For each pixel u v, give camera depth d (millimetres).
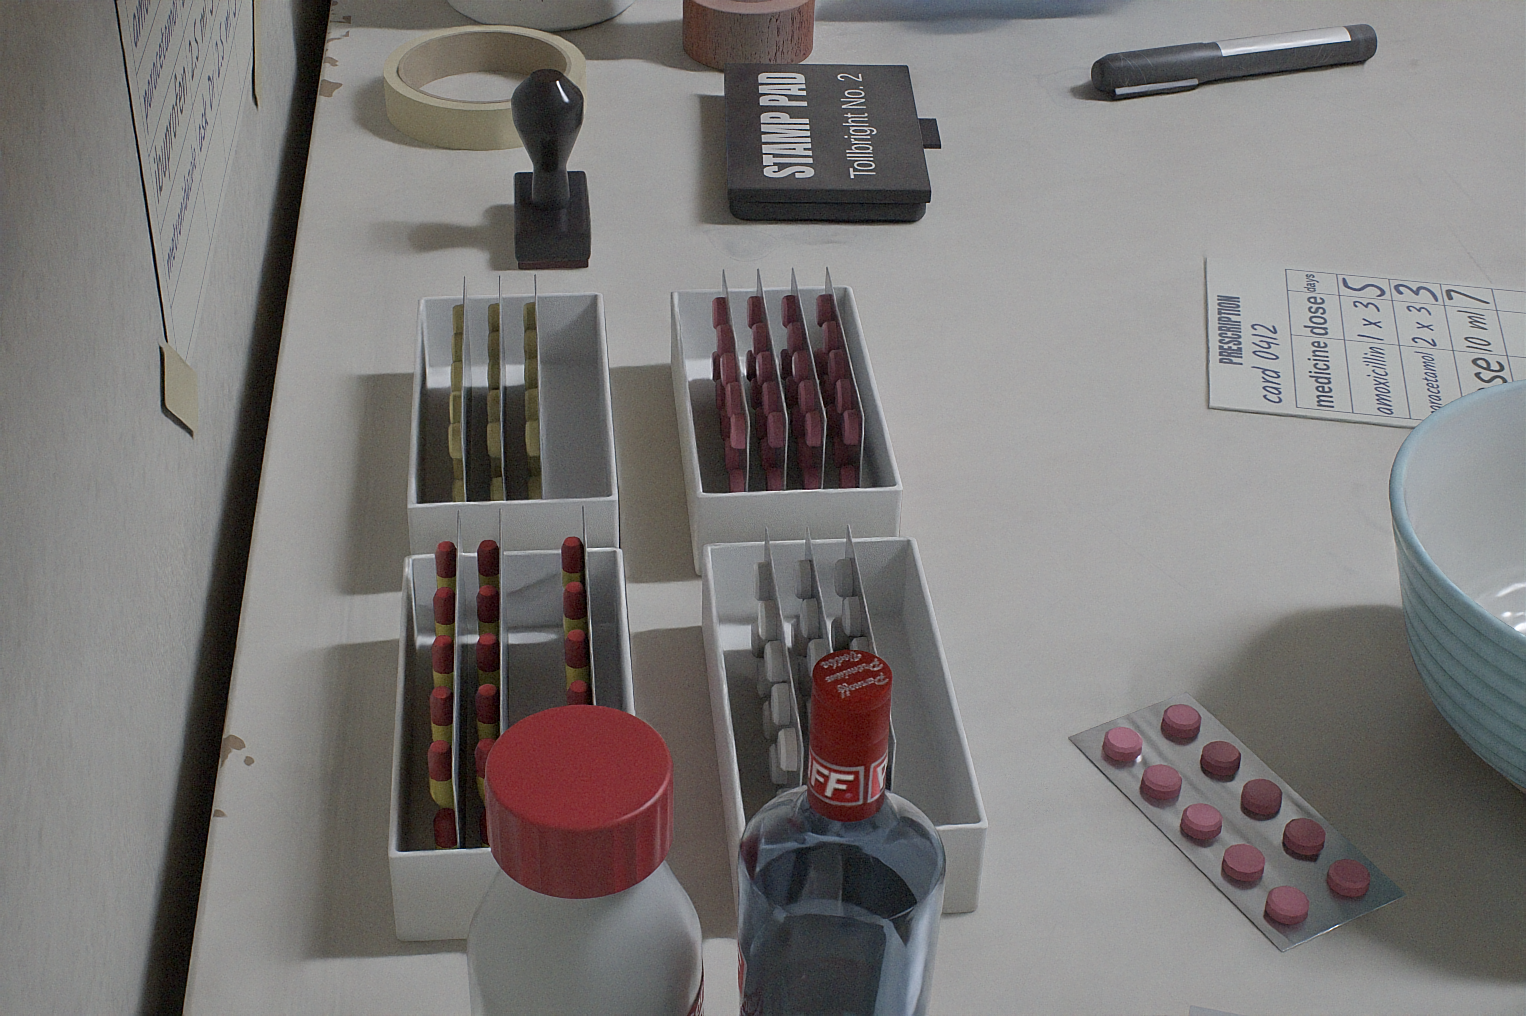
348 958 555
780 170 869
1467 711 583
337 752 616
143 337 608
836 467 715
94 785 523
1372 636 668
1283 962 561
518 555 642
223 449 749
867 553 653
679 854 587
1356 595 684
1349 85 983
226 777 607
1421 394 775
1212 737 629
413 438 688
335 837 589
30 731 462
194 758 667
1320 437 755
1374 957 563
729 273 835
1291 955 563
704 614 649
